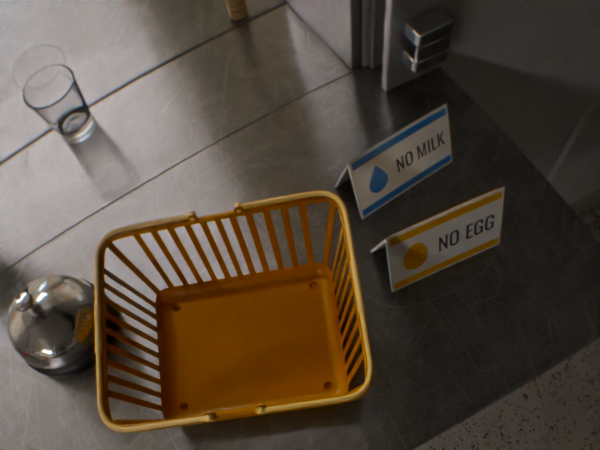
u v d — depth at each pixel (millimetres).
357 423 349
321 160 401
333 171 397
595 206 1274
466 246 356
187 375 369
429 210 380
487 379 346
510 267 362
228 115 422
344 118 408
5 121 459
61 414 378
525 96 599
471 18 427
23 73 471
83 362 370
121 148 429
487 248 366
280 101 420
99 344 296
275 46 436
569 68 589
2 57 479
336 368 355
